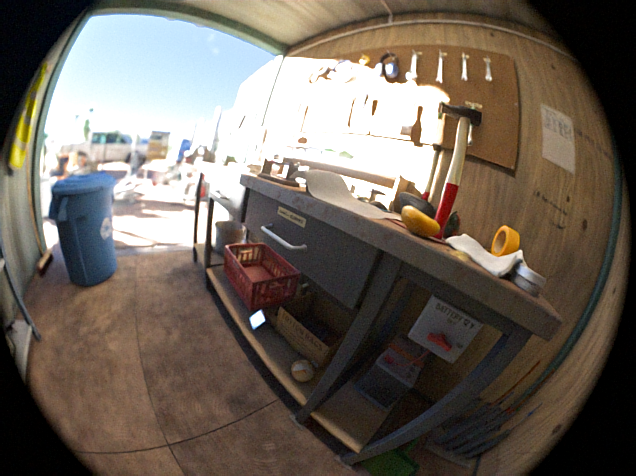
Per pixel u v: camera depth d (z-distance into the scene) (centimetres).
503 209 51.1
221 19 80.4
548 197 33.5
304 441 48.6
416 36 58.5
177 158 435.4
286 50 137.9
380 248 30.0
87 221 62.2
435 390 68.1
